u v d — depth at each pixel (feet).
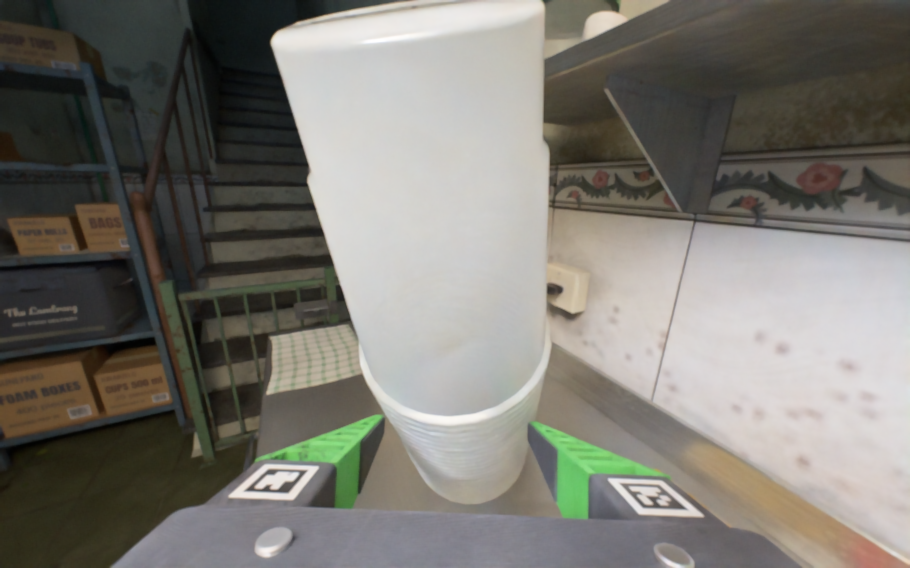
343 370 2.197
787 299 1.119
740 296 1.237
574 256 1.946
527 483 1.394
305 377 2.112
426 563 0.169
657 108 1.111
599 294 1.815
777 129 1.093
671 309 1.474
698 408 1.417
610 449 1.583
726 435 1.333
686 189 1.311
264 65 15.686
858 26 0.670
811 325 1.074
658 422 1.538
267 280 6.906
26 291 4.248
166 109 5.524
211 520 0.196
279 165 9.202
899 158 0.878
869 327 0.964
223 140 9.077
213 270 6.506
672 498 0.269
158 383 5.273
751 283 1.203
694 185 1.316
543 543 0.187
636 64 0.899
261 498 0.249
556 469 0.390
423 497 1.324
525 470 1.458
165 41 7.650
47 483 4.426
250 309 6.105
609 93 1.004
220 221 7.598
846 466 1.039
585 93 1.188
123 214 4.434
